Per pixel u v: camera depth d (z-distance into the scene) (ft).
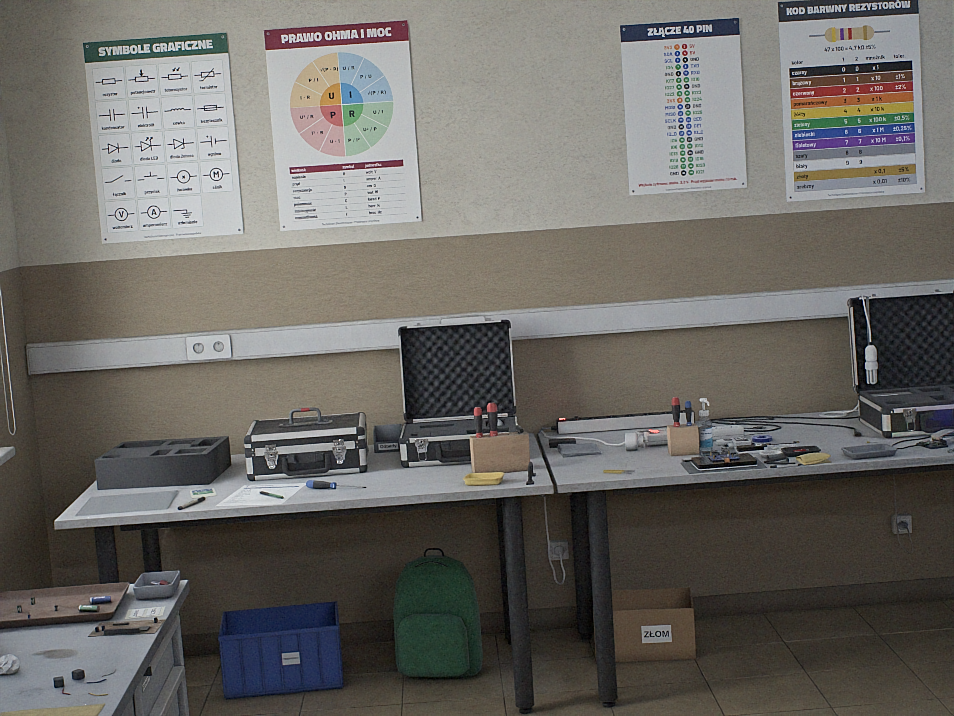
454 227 18.424
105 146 18.162
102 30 18.011
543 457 18.805
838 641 17.852
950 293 17.988
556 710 16.299
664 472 15.930
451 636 17.297
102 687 10.204
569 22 18.165
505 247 18.472
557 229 18.464
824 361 18.763
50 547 18.759
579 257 18.514
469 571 18.954
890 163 18.469
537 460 16.982
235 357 18.367
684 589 18.331
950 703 15.699
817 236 18.570
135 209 18.265
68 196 18.239
